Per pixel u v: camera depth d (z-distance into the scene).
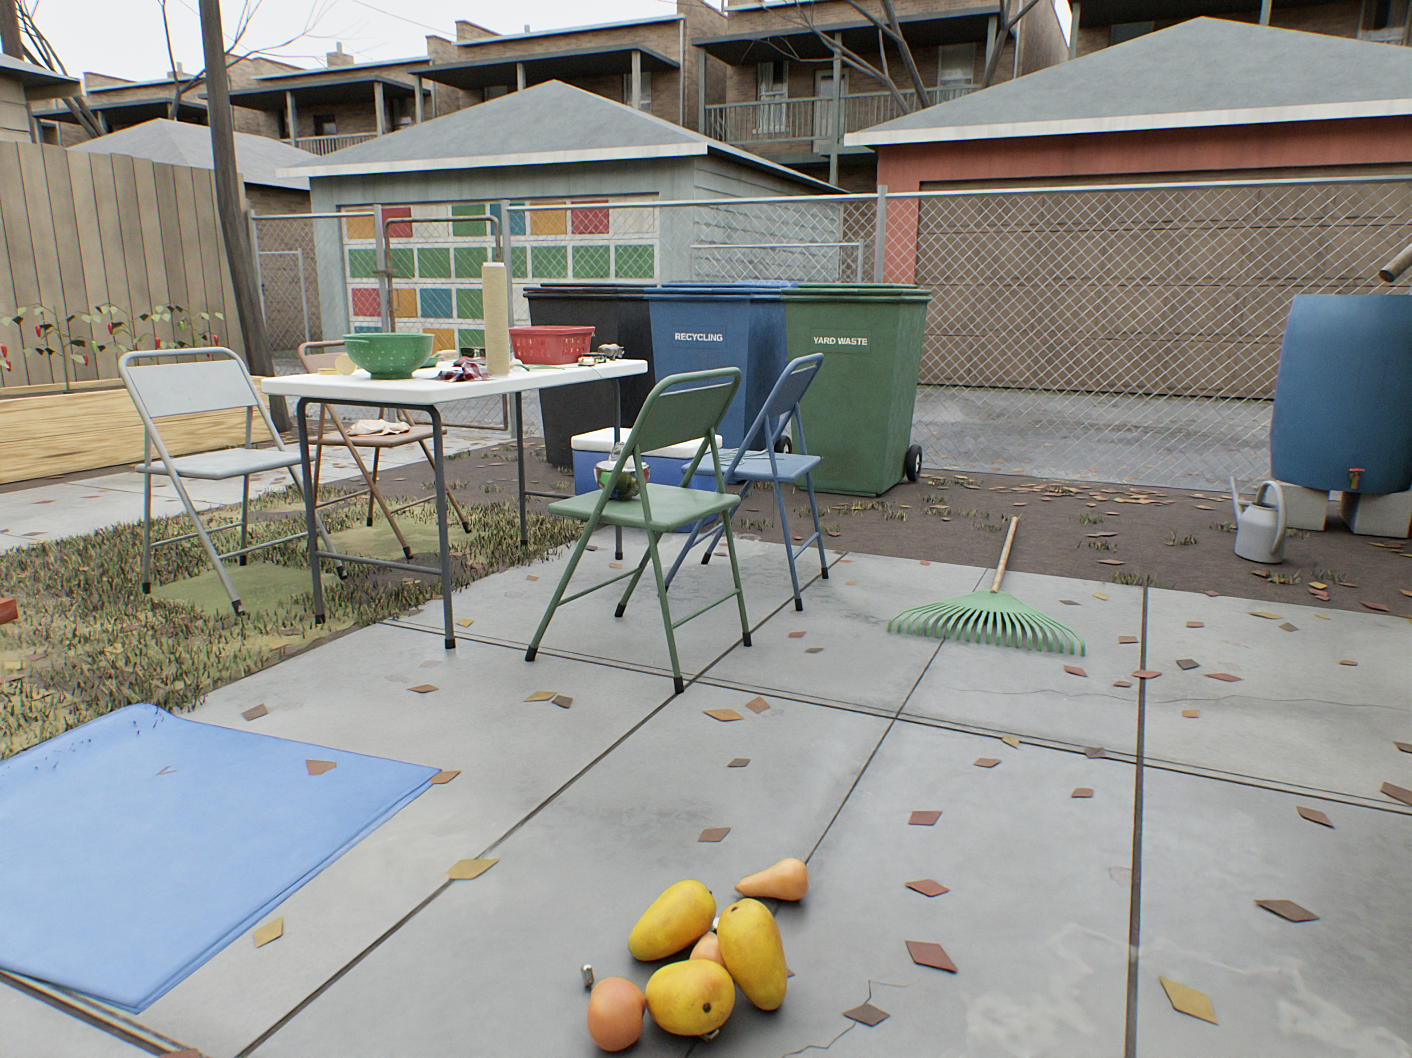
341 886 1.624
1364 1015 1.349
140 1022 1.320
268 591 3.212
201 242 6.879
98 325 6.268
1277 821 1.847
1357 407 3.921
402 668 2.564
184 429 5.860
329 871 1.666
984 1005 1.363
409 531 4.027
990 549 3.823
